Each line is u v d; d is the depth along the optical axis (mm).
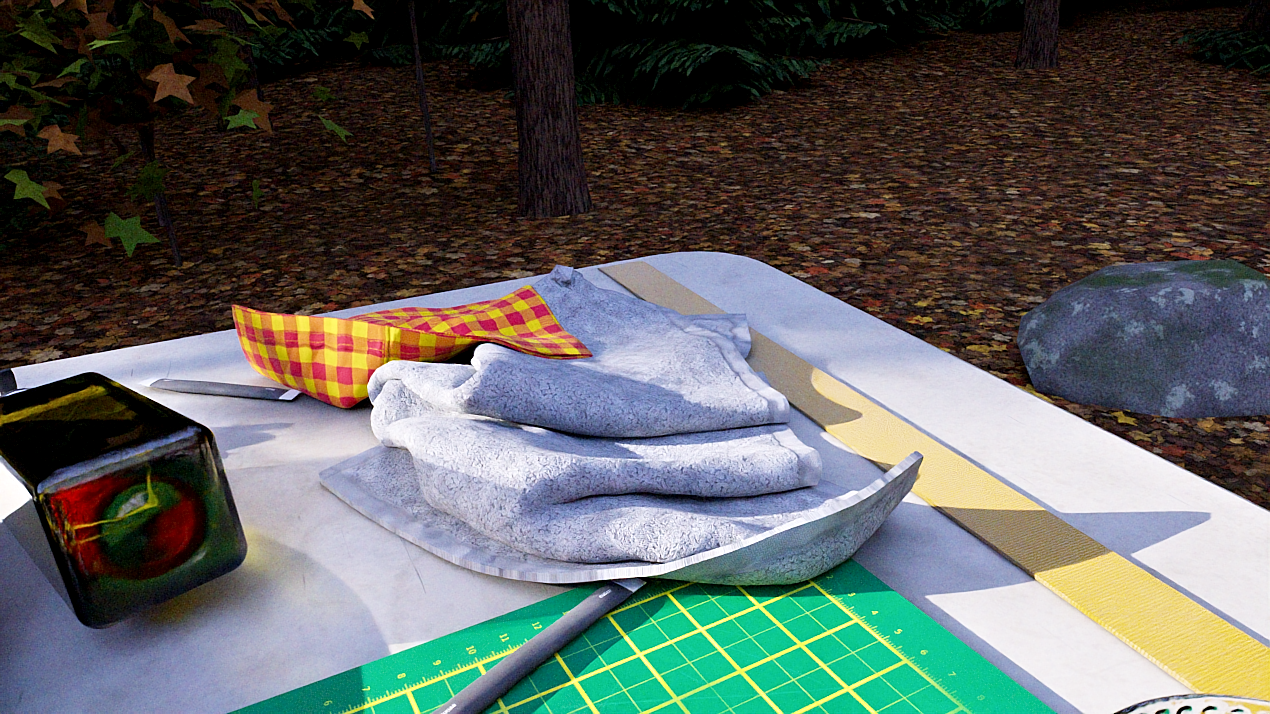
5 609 374
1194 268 2825
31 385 593
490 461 390
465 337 511
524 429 459
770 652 323
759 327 621
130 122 4140
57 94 3950
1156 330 2669
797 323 625
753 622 338
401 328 506
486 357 457
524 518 372
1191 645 317
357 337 512
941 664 313
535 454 391
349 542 407
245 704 318
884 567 371
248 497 448
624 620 343
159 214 4330
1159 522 389
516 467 383
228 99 4104
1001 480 427
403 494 434
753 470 407
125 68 4084
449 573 382
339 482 447
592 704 305
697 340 547
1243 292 2641
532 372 456
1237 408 2623
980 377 531
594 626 341
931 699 299
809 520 342
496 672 311
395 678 321
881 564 373
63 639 354
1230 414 2623
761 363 559
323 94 4590
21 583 390
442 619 355
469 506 384
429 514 416
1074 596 344
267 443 500
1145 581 350
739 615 342
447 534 400
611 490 388
